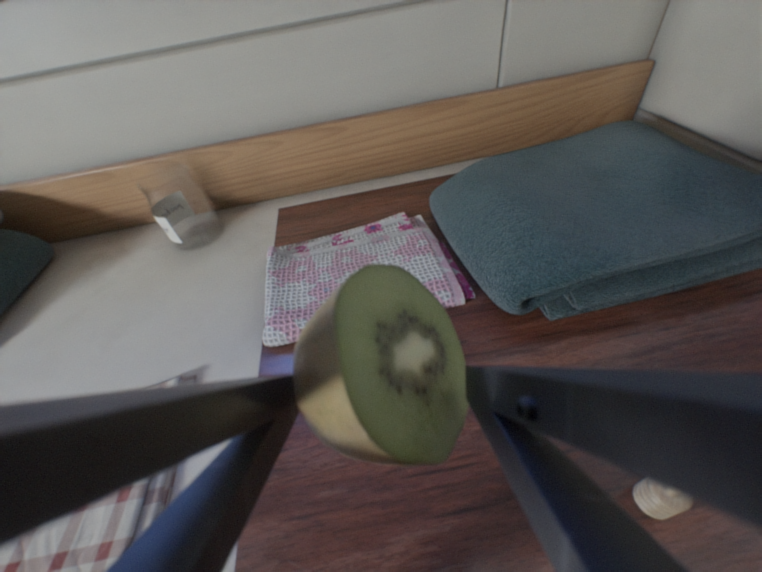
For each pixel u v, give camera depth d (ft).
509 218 1.125
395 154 1.734
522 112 1.681
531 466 0.207
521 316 1.052
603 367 0.900
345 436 0.221
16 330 1.335
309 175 1.744
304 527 0.736
